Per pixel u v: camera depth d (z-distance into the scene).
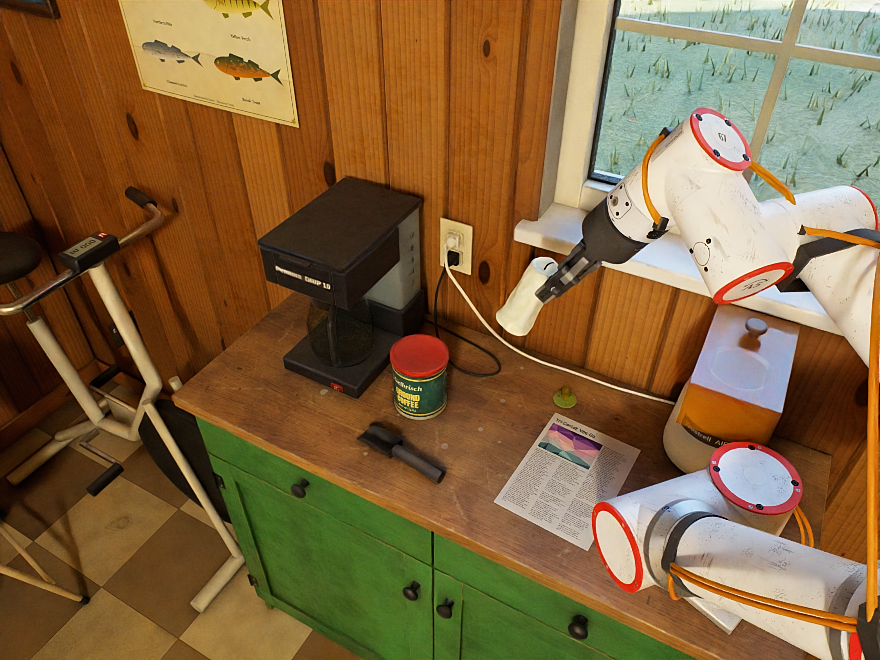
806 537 1.062
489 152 1.182
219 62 1.367
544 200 1.219
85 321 2.405
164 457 1.895
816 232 0.647
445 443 1.209
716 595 0.693
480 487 1.136
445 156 1.236
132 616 1.859
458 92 1.144
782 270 0.646
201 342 2.075
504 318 0.963
